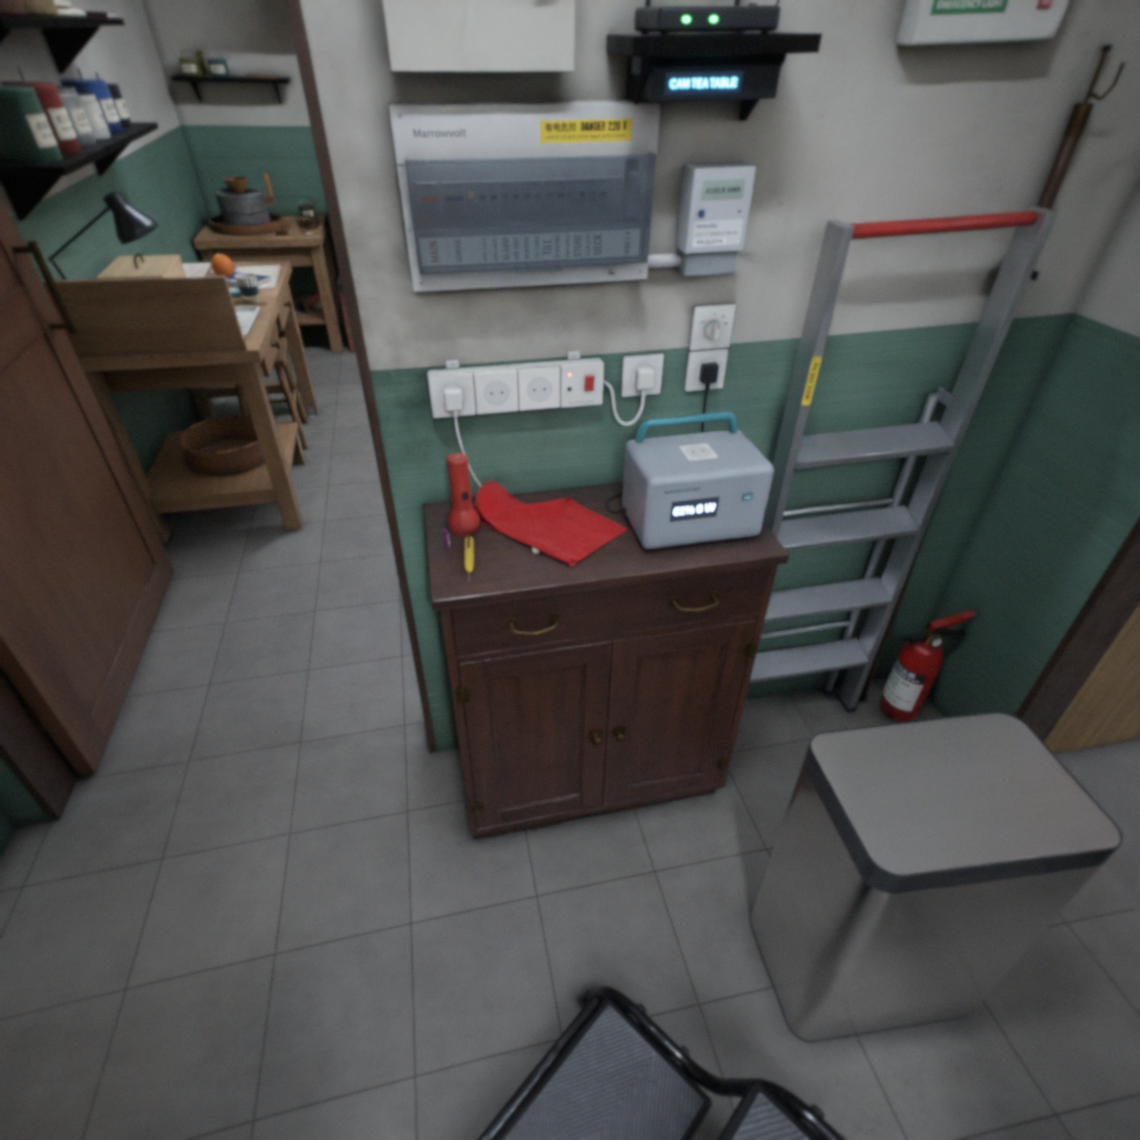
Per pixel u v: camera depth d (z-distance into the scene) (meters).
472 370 1.333
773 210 1.293
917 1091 1.400
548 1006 1.504
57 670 1.839
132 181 3.252
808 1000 1.372
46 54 2.629
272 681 2.239
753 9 0.986
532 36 0.994
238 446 3.062
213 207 4.409
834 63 1.174
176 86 4.040
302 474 3.280
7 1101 1.392
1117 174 1.398
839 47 1.162
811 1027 1.416
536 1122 1.202
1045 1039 1.476
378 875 1.730
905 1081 1.412
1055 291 1.526
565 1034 1.366
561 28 0.995
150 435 3.014
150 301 2.298
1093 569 1.598
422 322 1.279
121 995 1.529
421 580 1.635
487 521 1.446
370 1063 1.426
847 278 1.404
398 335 1.284
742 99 1.070
